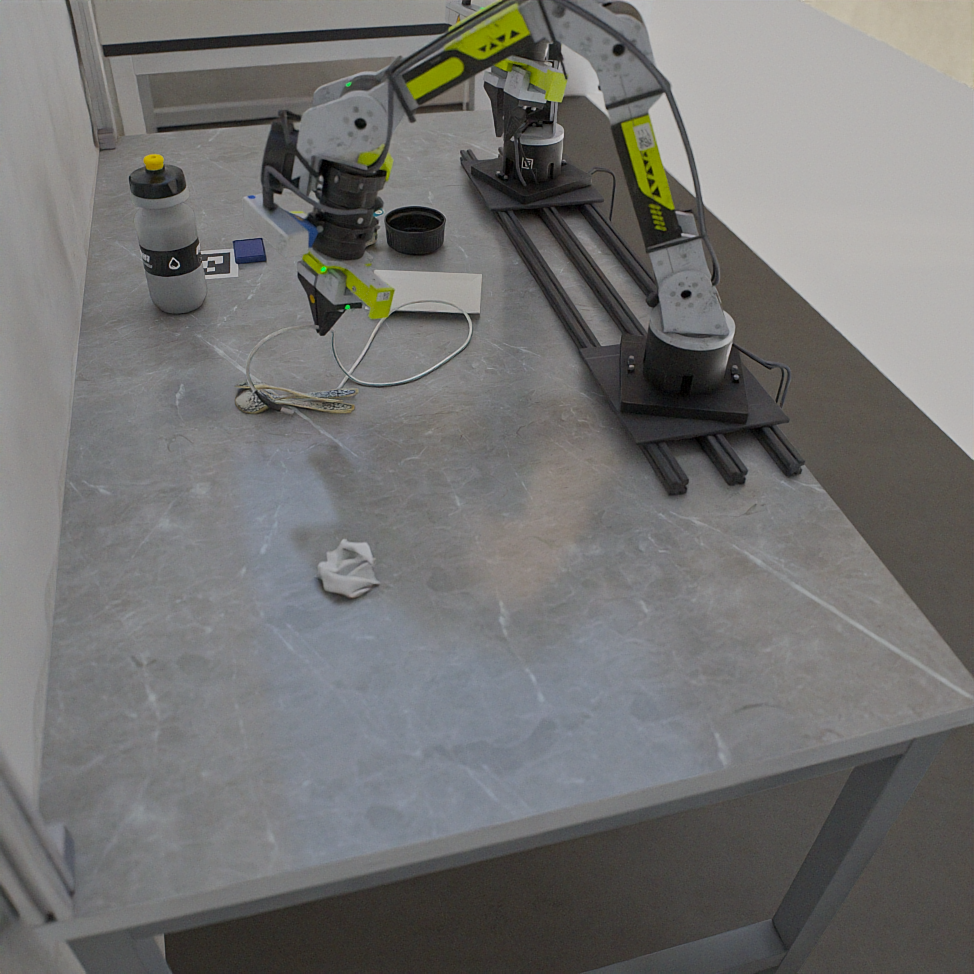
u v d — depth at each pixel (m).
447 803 0.715
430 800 0.716
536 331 1.226
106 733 0.749
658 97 0.862
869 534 2.036
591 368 1.118
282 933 1.352
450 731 0.764
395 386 1.123
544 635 0.843
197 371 1.133
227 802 0.708
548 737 0.762
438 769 0.737
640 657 0.827
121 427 1.047
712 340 1.019
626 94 0.862
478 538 0.933
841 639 0.850
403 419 1.074
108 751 0.737
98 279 1.293
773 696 0.800
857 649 0.842
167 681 0.790
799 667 0.824
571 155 3.569
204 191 1.516
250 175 1.568
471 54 0.838
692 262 0.970
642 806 0.748
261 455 1.018
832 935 1.374
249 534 0.926
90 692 0.778
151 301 1.252
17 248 0.922
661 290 0.988
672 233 0.947
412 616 0.854
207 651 0.816
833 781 1.573
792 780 0.816
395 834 0.694
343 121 0.882
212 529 0.930
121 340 1.179
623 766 0.744
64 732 0.748
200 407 1.079
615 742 0.761
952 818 1.524
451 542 0.928
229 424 1.057
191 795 0.711
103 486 0.972
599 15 0.813
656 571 0.907
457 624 0.849
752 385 1.104
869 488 2.152
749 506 0.983
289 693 0.786
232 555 0.904
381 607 0.861
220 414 1.070
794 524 0.964
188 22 2.115
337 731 0.760
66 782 0.715
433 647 0.828
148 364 1.141
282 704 0.777
